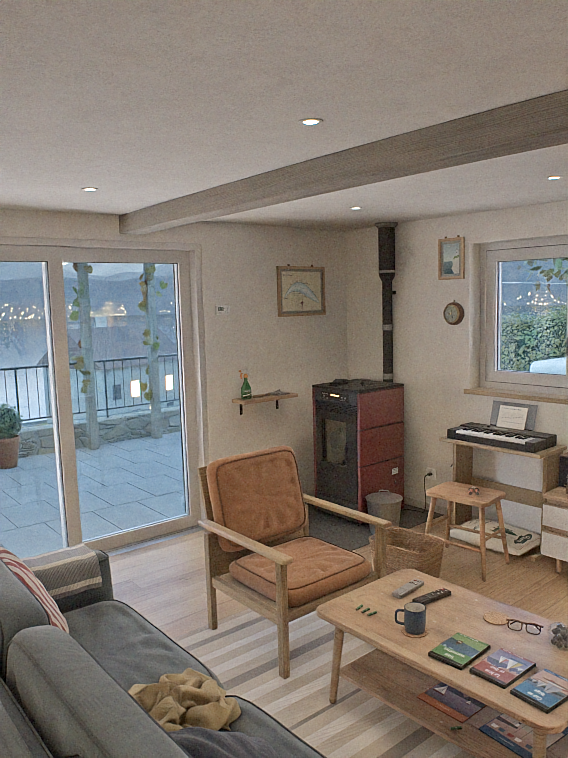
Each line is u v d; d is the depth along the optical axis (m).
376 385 4.730
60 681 1.309
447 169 2.902
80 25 1.295
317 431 4.877
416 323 4.897
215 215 3.389
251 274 4.793
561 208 3.909
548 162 2.770
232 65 1.560
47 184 2.970
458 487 3.976
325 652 2.963
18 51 1.411
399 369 5.077
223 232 4.602
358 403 4.505
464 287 4.527
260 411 4.950
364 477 4.591
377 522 3.085
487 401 4.474
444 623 2.383
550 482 3.952
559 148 2.506
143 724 1.176
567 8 1.262
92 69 1.547
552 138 1.877
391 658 2.634
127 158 2.516
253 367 4.873
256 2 1.226
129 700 1.261
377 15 1.296
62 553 2.657
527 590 3.534
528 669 2.039
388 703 2.342
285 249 4.985
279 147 2.421
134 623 2.446
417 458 5.023
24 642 1.478
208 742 1.282
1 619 1.616
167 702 1.792
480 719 2.212
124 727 1.157
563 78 1.686
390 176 2.439
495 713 2.241
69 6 1.207
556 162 2.771
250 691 2.670
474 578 3.719
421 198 3.734
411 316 4.928
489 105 1.931
